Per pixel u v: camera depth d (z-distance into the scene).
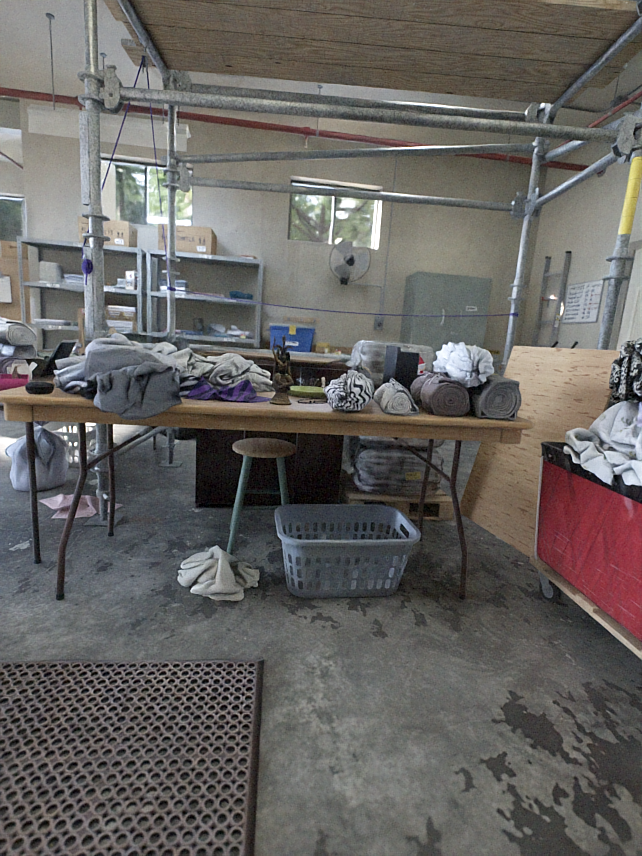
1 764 1.018
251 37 2.417
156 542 2.148
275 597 1.765
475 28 2.228
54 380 1.576
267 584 1.853
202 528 2.338
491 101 4.178
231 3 2.179
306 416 1.495
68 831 0.893
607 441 1.548
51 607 1.602
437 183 5.401
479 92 2.773
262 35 2.395
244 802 0.971
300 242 5.347
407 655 1.488
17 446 2.654
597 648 1.596
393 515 2.056
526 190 5.538
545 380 2.432
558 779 1.089
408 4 2.103
